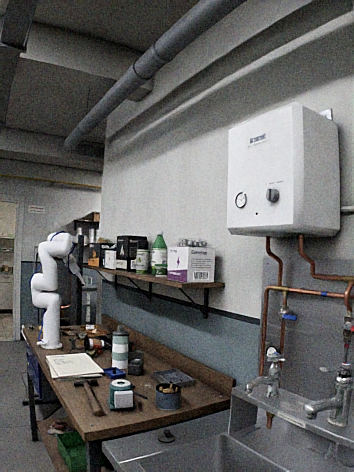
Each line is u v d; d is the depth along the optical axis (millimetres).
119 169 2427
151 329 1885
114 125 2592
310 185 846
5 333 5000
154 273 1648
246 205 979
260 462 812
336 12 938
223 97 1445
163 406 1144
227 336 1343
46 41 1674
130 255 1840
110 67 1900
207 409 1199
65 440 1869
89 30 1765
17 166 4727
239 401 961
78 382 1294
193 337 1540
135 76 1587
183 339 1608
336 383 704
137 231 2103
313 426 699
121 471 744
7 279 6504
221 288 1394
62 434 1861
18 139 3431
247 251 1278
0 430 2174
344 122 939
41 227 4940
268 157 912
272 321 1138
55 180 5060
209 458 919
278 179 878
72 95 2659
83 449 1881
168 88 1880
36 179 4712
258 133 948
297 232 847
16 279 4707
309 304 1014
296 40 1093
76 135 2479
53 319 1795
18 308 4711
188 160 1658
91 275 5383
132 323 2100
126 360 1576
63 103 2815
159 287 1831
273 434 935
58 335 1821
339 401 678
